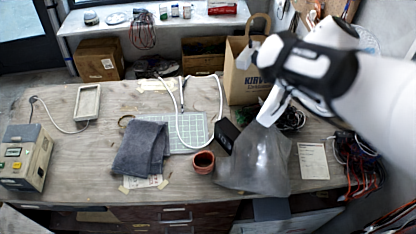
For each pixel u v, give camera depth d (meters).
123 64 2.469
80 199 0.789
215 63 2.336
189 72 2.379
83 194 0.800
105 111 1.012
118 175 0.850
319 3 1.285
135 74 2.395
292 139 0.962
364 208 1.022
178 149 0.917
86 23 1.926
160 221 0.881
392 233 0.754
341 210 1.161
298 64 0.335
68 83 2.408
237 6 2.169
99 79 2.350
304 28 1.554
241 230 1.159
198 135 0.955
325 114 1.023
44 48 2.327
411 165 0.188
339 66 0.259
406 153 0.190
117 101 1.045
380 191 0.919
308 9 1.424
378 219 0.848
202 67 2.353
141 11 1.938
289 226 1.273
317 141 0.960
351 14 1.015
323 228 1.403
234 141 0.834
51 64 2.482
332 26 0.435
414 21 0.685
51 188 0.802
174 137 0.946
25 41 2.199
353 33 0.430
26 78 2.449
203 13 2.075
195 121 0.993
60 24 2.024
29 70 2.494
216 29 2.387
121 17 1.996
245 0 2.233
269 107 0.572
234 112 1.030
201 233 1.197
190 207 0.873
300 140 0.961
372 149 0.866
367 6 0.924
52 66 2.505
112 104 1.035
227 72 1.000
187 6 1.930
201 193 0.826
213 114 1.021
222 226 1.120
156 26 1.968
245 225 1.145
